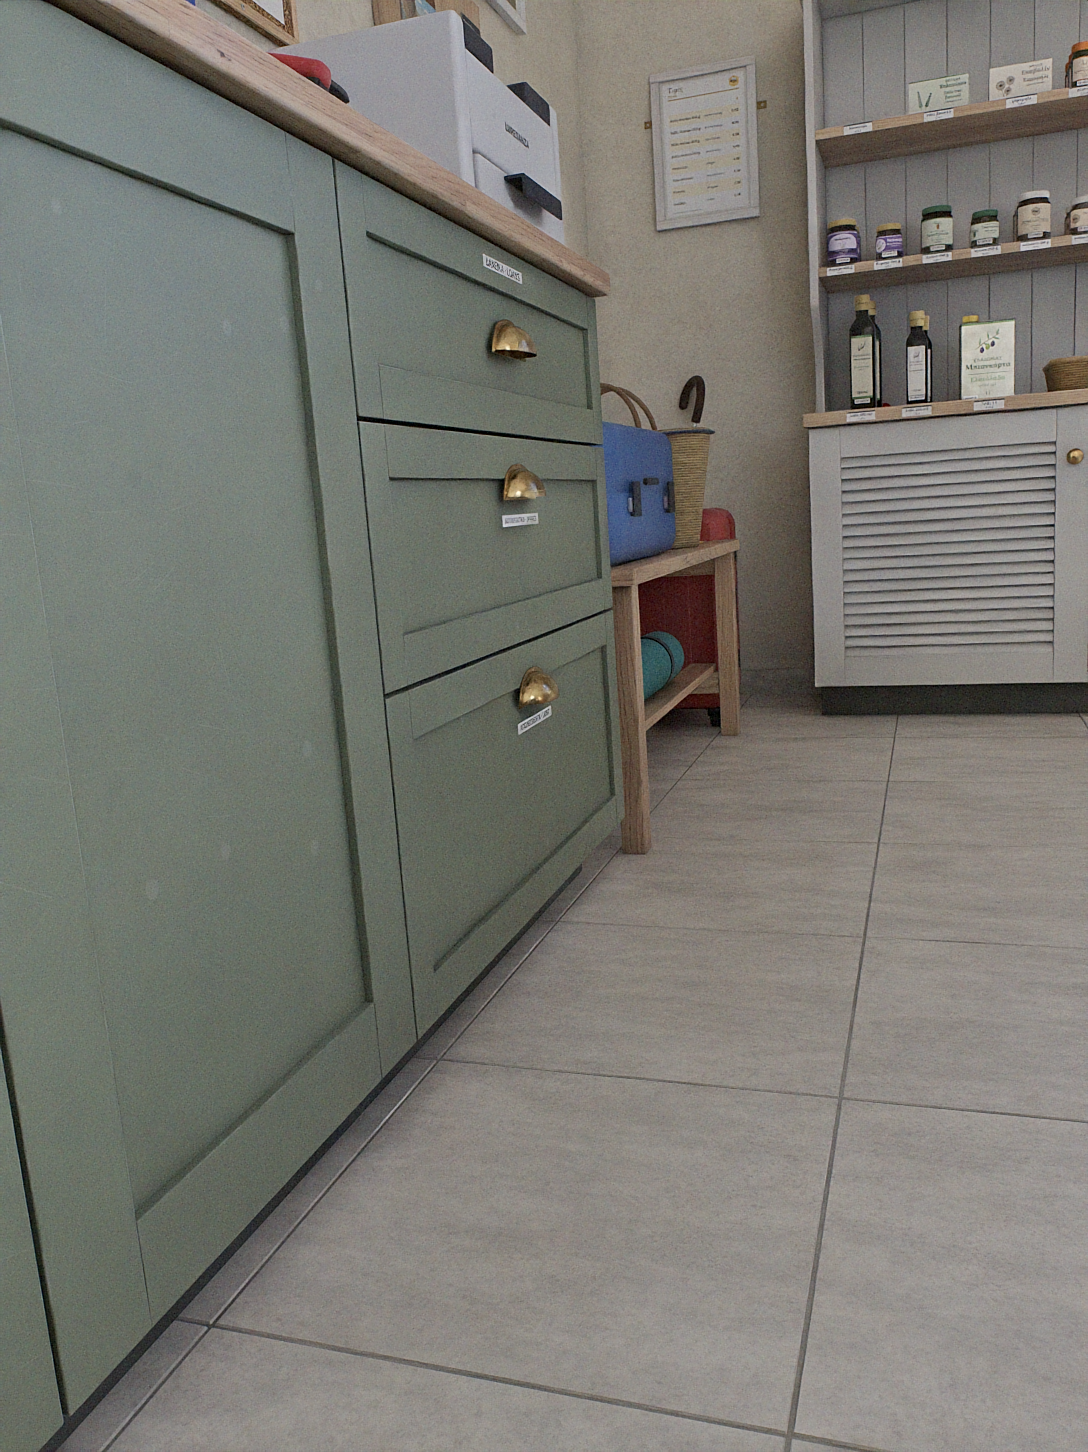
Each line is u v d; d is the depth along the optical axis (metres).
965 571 2.608
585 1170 0.961
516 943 1.479
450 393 1.109
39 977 0.596
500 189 1.319
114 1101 0.650
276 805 0.827
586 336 1.558
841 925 1.462
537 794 1.370
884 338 2.918
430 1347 0.769
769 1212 0.888
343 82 1.256
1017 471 2.537
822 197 2.817
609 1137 1.009
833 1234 0.856
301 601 0.861
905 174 2.835
